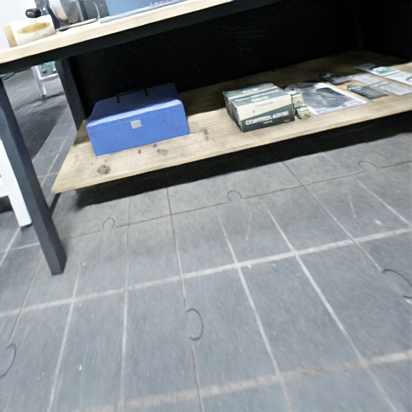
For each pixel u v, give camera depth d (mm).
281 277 509
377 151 745
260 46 1145
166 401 394
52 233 640
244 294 499
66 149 1258
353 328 416
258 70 1161
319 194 662
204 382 402
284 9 1119
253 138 699
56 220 819
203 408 378
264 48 1146
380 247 514
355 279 476
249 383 390
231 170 827
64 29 754
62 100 2074
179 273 568
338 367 382
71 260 668
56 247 641
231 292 507
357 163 723
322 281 486
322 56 1145
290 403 362
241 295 498
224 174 818
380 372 367
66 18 875
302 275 503
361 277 476
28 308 582
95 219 780
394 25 955
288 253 549
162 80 1177
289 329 435
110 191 883
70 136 1388
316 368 387
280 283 500
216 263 567
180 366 426
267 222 627
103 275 608
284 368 394
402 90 722
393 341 391
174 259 600
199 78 1172
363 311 432
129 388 418
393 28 962
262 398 372
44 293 604
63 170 795
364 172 689
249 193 723
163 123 798
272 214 643
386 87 754
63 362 472
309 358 397
